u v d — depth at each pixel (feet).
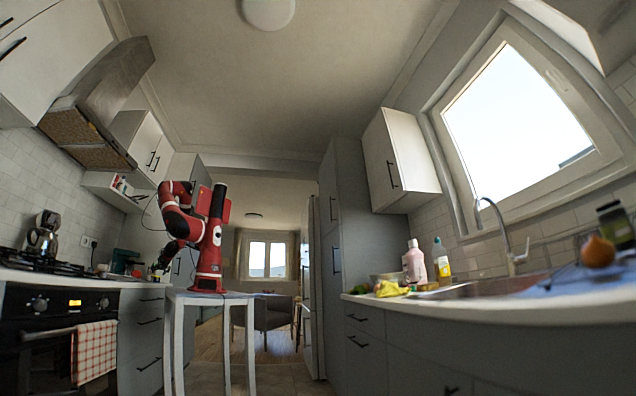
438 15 3.285
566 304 0.502
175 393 1.443
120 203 3.616
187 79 4.637
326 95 5.793
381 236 4.493
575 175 1.464
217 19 3.315
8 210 1.038
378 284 2.922
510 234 2.238
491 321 0.880
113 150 2.433
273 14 3.306
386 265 4.215
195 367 4.410
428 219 4.131
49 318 0.877
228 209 3.733
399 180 3.665
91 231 2.943
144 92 4.415
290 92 5.612
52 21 0.847
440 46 3.605
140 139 3.664
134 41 2.945
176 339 1.767
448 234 3.505
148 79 4.244
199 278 2.591
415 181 3.684
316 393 3.786
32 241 1.232
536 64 1.794
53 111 1.349
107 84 2.450
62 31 1.053
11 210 1.090
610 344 0.268
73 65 1.449
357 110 6.403
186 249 5.115
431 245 3.945
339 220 4.416
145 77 4.135
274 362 5.725
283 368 5.275
